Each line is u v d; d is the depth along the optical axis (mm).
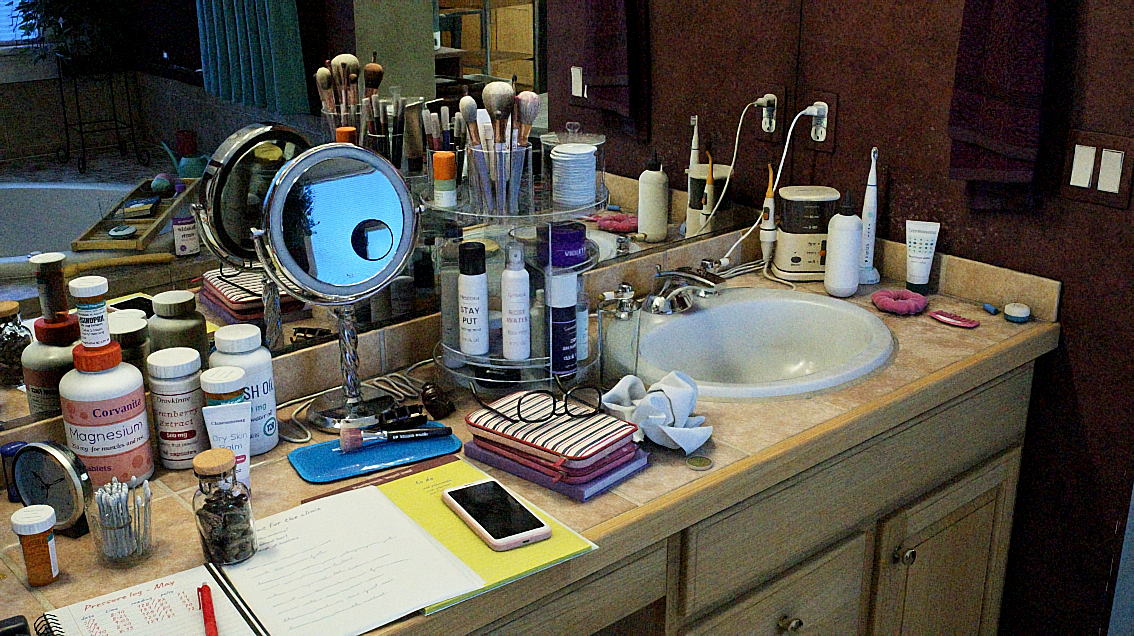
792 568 1767
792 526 1711
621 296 2038
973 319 2108
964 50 2011
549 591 1374
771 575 1742
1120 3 1891
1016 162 2000
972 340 2012
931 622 2083
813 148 2388
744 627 1694
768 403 1771
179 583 1283
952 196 2188
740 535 1630
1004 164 2014
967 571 2127
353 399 1712
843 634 1886
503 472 1566
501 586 1320
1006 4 1937
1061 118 2004
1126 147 1930
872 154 2225
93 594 1300
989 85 2002
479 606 1305
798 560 1780
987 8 1972
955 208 2189
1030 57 1933
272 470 1573
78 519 1401
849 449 1771
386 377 1861
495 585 1304
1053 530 2189
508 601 1333
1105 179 1965
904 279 2290
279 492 1516
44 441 1405
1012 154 1993
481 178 1674
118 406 1483
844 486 1777
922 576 2018
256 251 1588
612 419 1576
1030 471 2197
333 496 1487
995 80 1989
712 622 1645
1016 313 2081
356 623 1239
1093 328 2045
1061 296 2075
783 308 2165
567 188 1721
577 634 1454
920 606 2040
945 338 2021
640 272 2210
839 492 1772
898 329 2062
